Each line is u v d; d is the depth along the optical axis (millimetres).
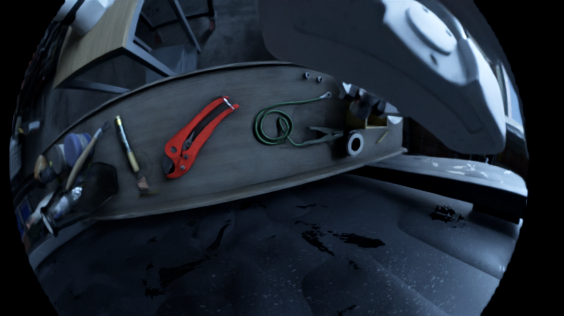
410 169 249
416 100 62
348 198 318
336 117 352
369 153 424
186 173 303
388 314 58
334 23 50
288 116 316
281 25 64
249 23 861
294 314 95
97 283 81
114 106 208
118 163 247
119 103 211
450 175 150
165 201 308
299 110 323
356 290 100
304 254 180
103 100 709
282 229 255
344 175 501
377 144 423
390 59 52
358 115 132
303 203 346
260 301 116
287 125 313
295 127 334
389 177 299
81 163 136
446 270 57
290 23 61
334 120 354
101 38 121
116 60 640
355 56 64
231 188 341
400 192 266
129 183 268
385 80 67
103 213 250
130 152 241
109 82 682
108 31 122
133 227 305
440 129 63
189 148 262
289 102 307
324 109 337
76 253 115
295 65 287
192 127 256
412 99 64
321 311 90
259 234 251
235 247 220
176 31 738
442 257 75
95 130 203
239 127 303
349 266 134
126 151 235
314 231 229
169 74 437
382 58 55
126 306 73
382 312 63
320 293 110
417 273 82
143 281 128
